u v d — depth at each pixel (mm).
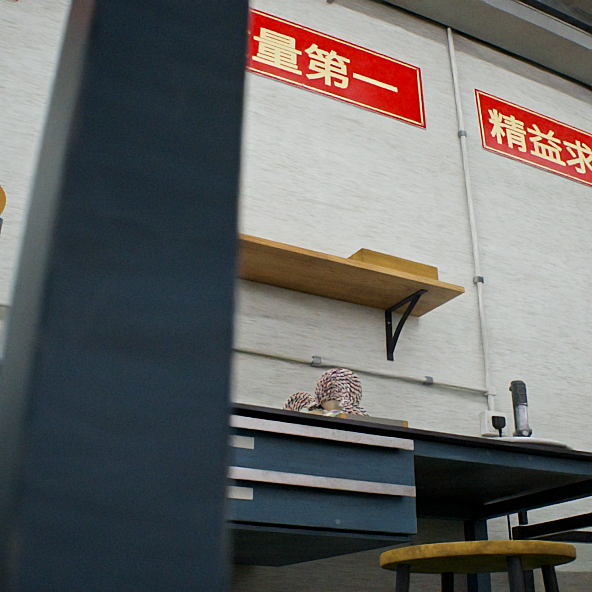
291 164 2867
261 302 2582
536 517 2749
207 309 218
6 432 200
